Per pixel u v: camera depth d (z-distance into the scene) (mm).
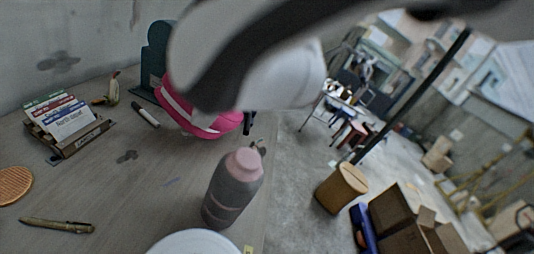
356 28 4767
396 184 1255
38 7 231
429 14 70
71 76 395
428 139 5819
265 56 88
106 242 209
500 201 2782
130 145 368
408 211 1044
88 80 463
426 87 1095
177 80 114
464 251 731
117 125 391
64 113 275
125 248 217
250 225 351
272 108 173
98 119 338
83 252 181
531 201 2100
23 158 213
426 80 1089
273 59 94
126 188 292
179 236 196
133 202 280
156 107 512
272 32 72
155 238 252
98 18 398
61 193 219
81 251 180
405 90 5367
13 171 184
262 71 106
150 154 378
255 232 342
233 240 310
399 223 1088
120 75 551
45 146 254
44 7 243
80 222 204
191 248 191
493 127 3549
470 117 4387
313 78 169
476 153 3862
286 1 62
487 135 3679
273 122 758
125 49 568
